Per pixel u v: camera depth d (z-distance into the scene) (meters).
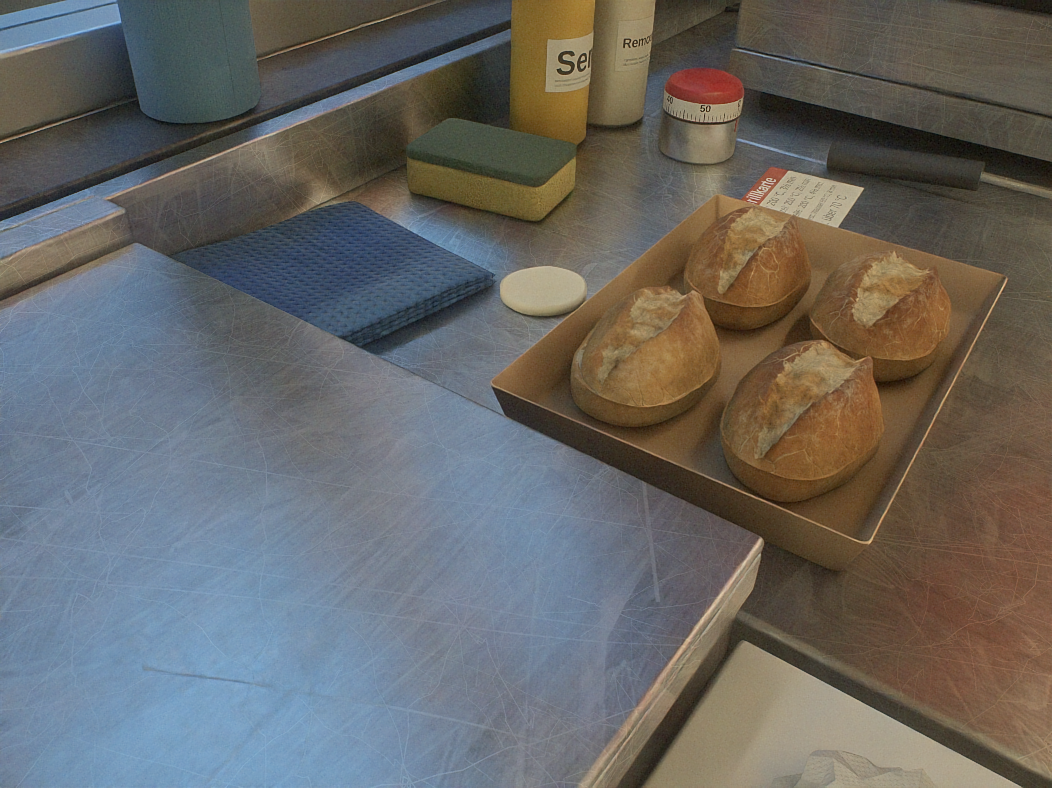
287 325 0.472
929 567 0.417
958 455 0.479
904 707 0.364
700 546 0.359
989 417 0.505
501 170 0.658
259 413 0.416
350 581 0.340
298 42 0.749
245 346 0.457
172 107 0.607
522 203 0.664
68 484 0.377
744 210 0.573
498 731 0.294
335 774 0.281
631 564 0.351
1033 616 0.396
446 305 0.577
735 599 0.358
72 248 0.512
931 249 0.654
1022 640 0.386
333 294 0.566
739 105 0.741
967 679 0.370
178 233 0.591
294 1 0.731
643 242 0.652
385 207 0.684
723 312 0.544
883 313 0.499
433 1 0.861
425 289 0.568
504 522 0.366
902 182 0.743
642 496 0.380
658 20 0.991
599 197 0.706
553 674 0.311
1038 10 0.695
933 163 0.711
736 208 0.643
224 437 0.402
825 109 0.866
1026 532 0.436
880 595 0.403
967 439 0.489
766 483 0.429
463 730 0.294
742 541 0.361
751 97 0.886
